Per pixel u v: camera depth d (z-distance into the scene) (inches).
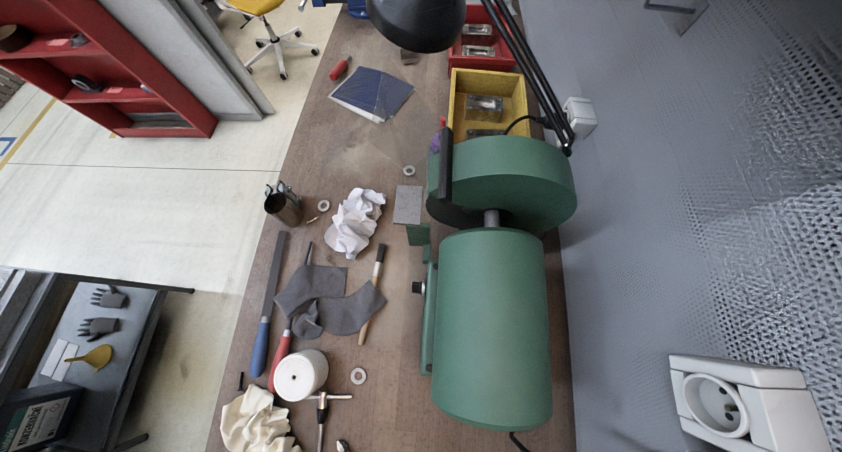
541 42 24.05
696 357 7.61
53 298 31.20
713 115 8.30
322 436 15.80
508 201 11.56
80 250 58.64
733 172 7.63
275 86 77.57
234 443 15.50
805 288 6.03
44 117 76.99
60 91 56.65
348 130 25.19
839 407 5.03
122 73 56.68
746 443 5.69
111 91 57.45
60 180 66.91
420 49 11.14
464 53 26.85
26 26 45.62
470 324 10.01
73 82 54.46
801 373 5.66
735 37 7.58
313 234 21.28
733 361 6.90
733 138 7.65
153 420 45.24
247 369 17.57
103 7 42.79
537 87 9.86
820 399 5.55
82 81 54.49
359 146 24.42
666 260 9.99
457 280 11.10
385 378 17.34
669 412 9.12
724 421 6.52
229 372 17.49
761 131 7.17
